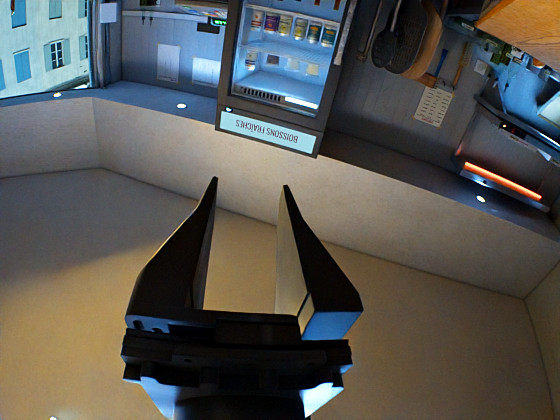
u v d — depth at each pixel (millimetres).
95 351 1112
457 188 1753
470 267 1849
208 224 127
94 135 2019
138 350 79
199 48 1921
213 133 1774
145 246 1685
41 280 1297
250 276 1681
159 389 84
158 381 79
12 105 1562
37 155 1886
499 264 1764
